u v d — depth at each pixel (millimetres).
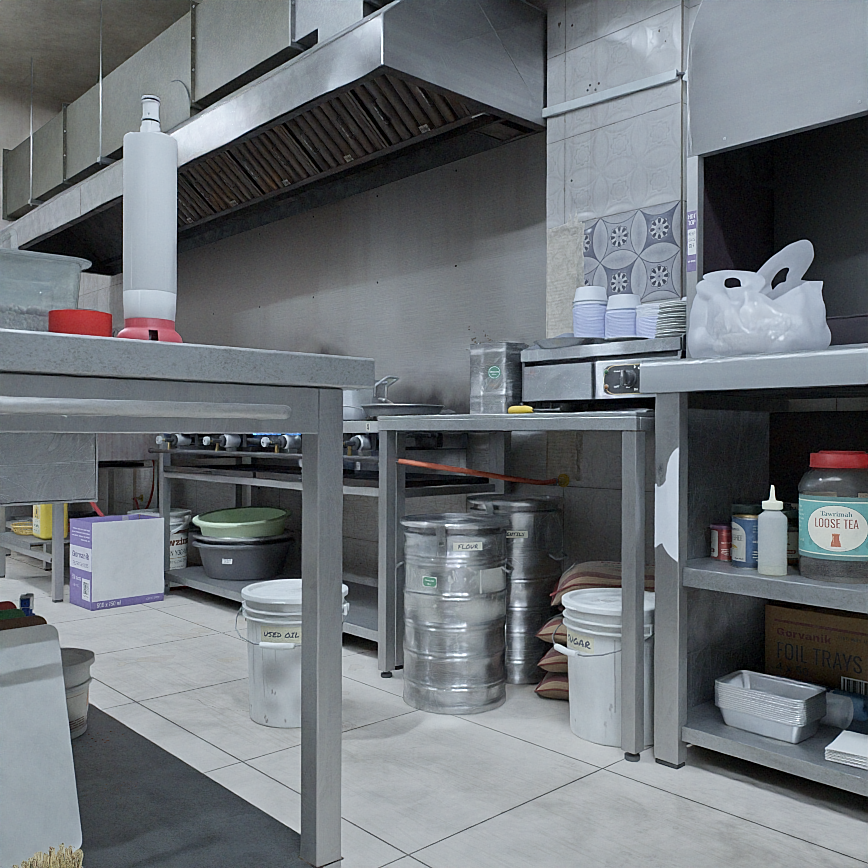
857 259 2232
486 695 2372
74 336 852
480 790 1850
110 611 3680
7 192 6128
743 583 1863
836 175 2272
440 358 3435
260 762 2003
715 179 2176
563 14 2929
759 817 1725
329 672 1103
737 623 2266
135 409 841
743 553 1956
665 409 1991
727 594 2229
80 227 5603
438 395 3442
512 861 1544
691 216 2098
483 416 2365
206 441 3544
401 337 3613
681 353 2190
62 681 1162
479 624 2358
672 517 1976
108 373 876
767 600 2383
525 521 2637
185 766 1420
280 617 2222
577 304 2701
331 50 2673
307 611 1108
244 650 3031
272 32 3507
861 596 1681
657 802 1794
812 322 1830
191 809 1258
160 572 3909
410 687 2415
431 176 3475
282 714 2232
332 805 1106
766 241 2366
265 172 4139
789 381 1744
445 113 3249
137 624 3434
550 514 2674
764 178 2362
